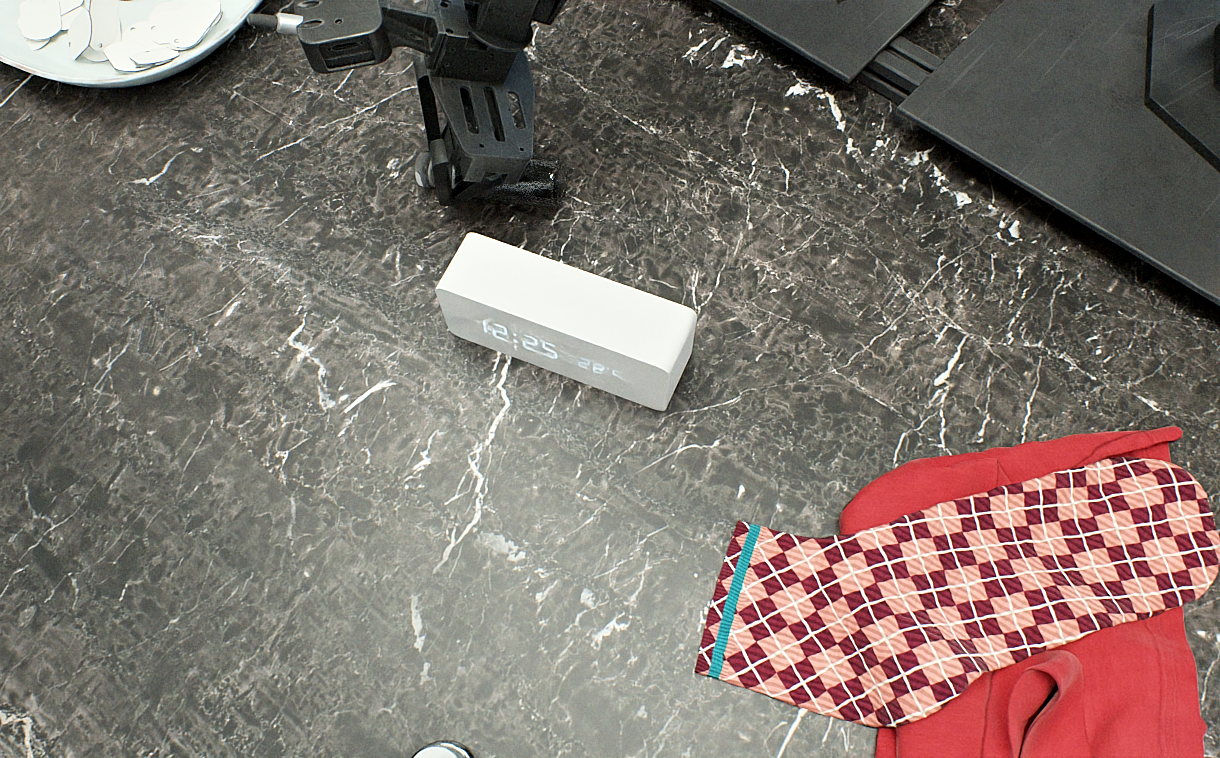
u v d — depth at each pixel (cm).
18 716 60.5
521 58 66.5
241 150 76.5
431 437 66.6
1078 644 58.5
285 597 62.8
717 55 78.5
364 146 76.3
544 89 77.8
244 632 62.0
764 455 65.3
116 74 79.1
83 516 65.4
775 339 68.6
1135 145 69.4
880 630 58.0
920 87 72.1
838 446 65.4
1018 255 70.5
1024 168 69.0
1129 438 63.0
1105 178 68.5
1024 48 73.1
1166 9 72.9
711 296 70.1
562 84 77.9
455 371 68.5
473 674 60.5
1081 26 73.7
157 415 68.0
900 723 56.5
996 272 70.0
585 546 63.3
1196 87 70.1
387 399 67.9
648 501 64.4
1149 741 55.4
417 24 60.7
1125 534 61.6
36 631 62.5
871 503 61.8
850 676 59.1
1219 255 65.8
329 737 59.4
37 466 66.9
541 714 59.4
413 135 76.5
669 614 61.5
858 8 75.1
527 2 59.4
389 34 59.4
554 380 68.0
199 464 66.5
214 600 62.8
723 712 59.1
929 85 72.1
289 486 65.7
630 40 79.4
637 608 61.7
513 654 60.9
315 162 75.8
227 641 61.8
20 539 64.9
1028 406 66.0
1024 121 70.6
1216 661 59.2
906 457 64.9
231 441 67.1
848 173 73.7
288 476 65.9
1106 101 71.0
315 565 63.5
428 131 72.5
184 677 61.0
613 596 62.0
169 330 70.6
